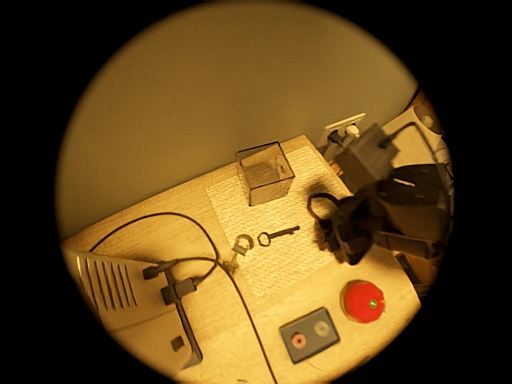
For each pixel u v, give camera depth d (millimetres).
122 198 312
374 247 307
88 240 303
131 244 303
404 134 468
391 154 181
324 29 209
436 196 126
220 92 234
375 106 471
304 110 350
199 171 360
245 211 331
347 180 565
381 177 181
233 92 243
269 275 285
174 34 149
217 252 284
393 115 594
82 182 235
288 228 311
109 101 171
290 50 222
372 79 355
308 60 249
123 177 273
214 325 255
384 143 173
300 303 270
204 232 311
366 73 329
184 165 324
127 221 321
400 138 482
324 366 228
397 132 159
